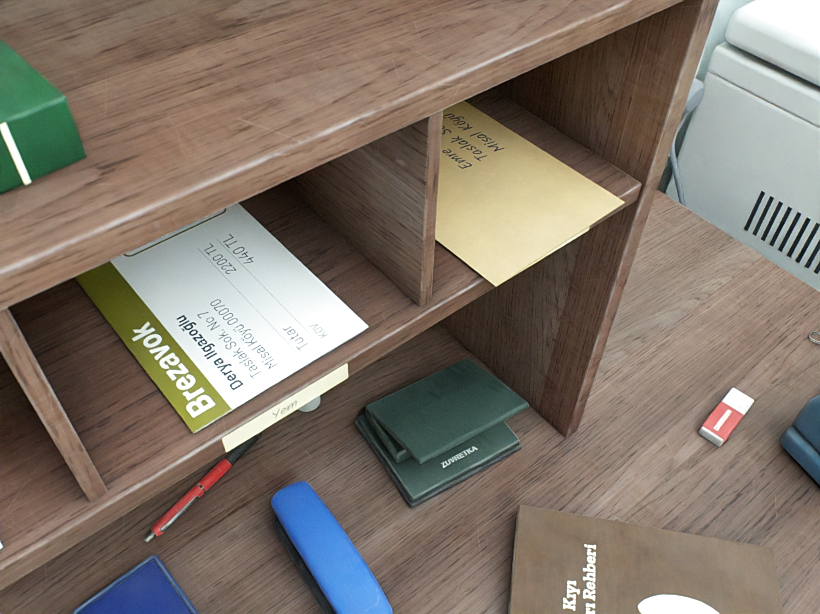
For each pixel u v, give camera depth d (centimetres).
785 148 85.6
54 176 25.4
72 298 40.0
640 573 58.5
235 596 58.6
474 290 41.7
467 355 75.2
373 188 38.1
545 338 64.0
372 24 32.9
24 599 58.1
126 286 40.3
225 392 35.9
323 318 39.1
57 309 39.4
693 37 40.2
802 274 91.4
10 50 26.2
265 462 66.6
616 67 45.0
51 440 34.2
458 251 42.7
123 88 29.1
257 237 43.1
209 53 30.9
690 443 68.9
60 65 30.1
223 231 43.4
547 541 60.1
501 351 70.6
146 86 29.2
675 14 40.4
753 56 85.2
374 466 66.6
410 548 61.6
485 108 52.8
